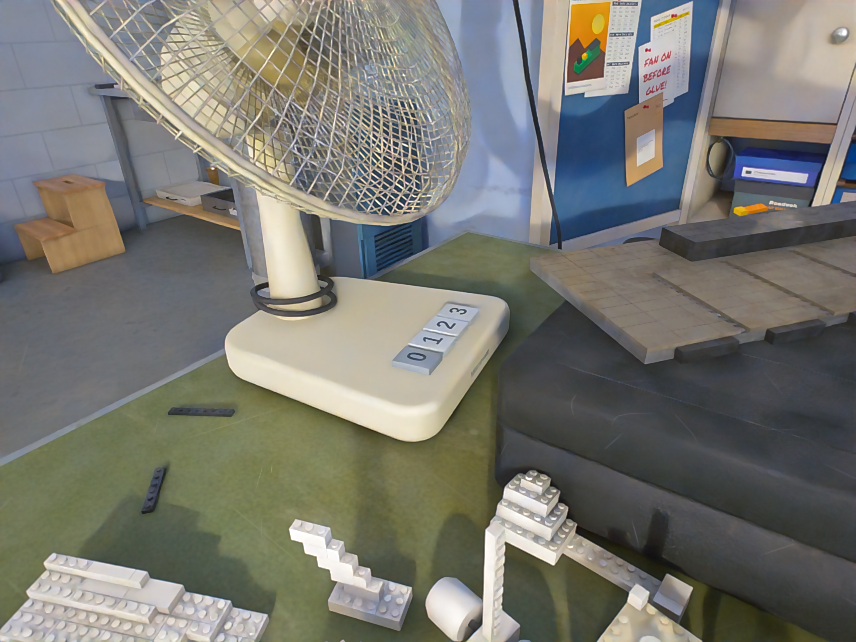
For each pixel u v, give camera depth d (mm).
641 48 1268
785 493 293
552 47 1130
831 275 475
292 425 507
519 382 371
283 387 529
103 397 1928
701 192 1666
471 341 551
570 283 476
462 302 630
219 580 365
